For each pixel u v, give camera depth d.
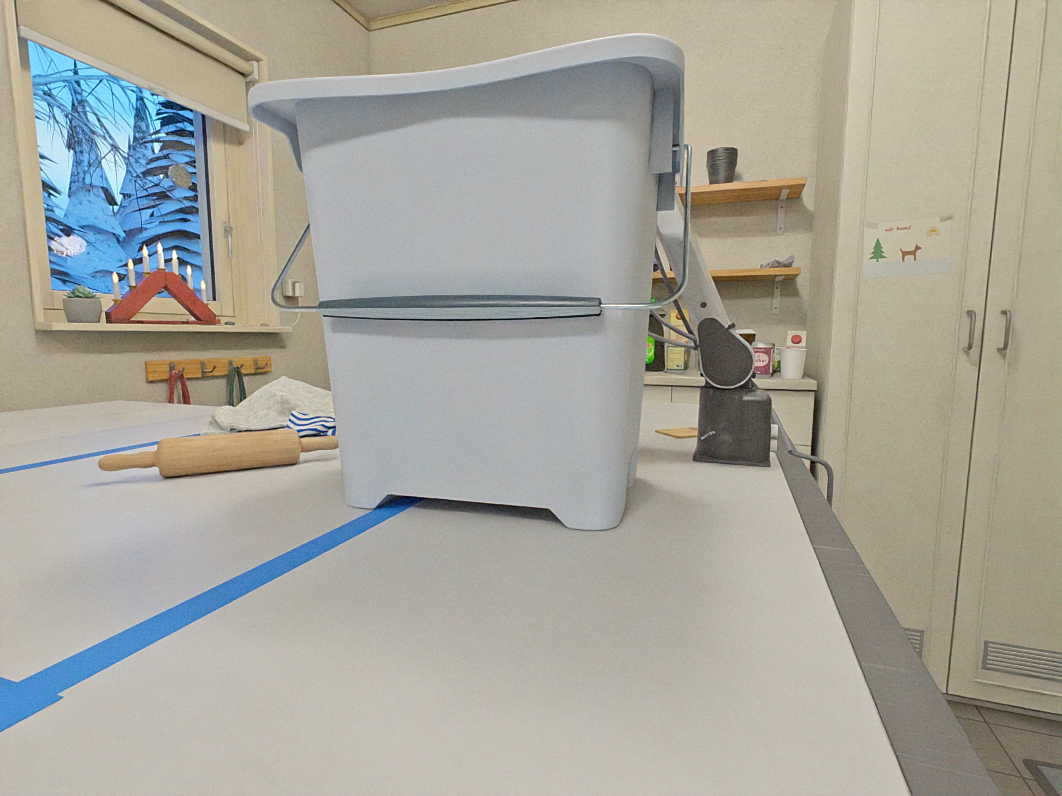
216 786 0.190
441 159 0.410
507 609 0.313
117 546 0.402
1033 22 1.349
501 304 0.401
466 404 0.444
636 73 0.372
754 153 2.116
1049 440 1.427
